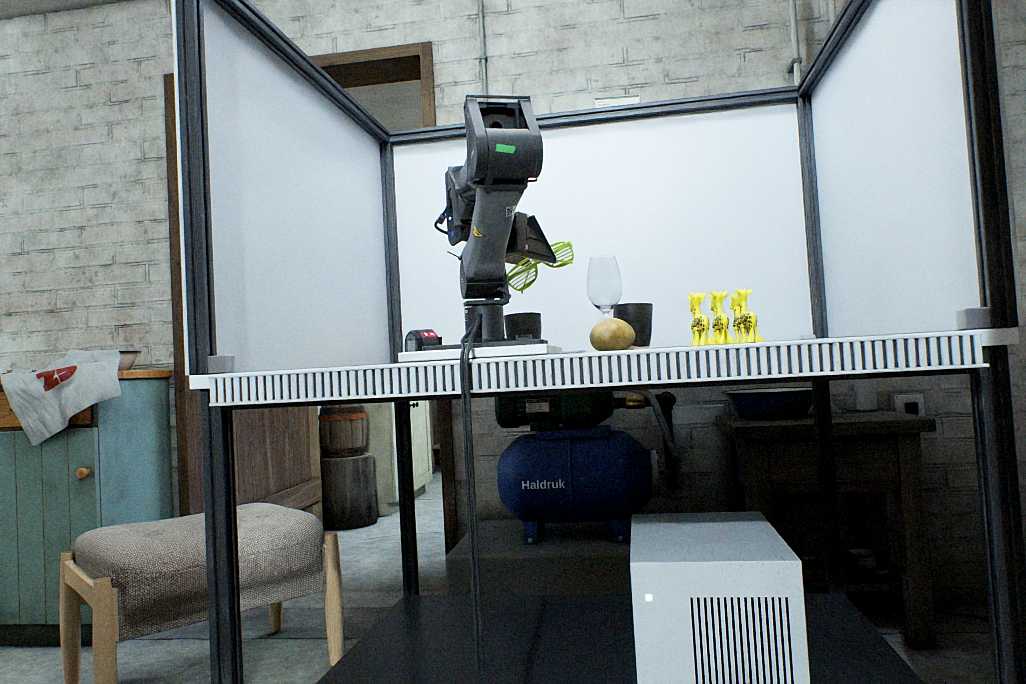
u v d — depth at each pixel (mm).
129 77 2863
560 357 993
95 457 2382
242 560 1928
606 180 1981
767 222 1908
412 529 1996
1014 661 927
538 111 2614
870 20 1399
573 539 2213
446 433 2613
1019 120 2379
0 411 2452
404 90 3926
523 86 2625
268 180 1407
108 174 2861
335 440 4081
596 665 1457
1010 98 2384
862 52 1456
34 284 2893
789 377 982
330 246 1679
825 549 1828
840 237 1688
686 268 1938
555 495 2161
